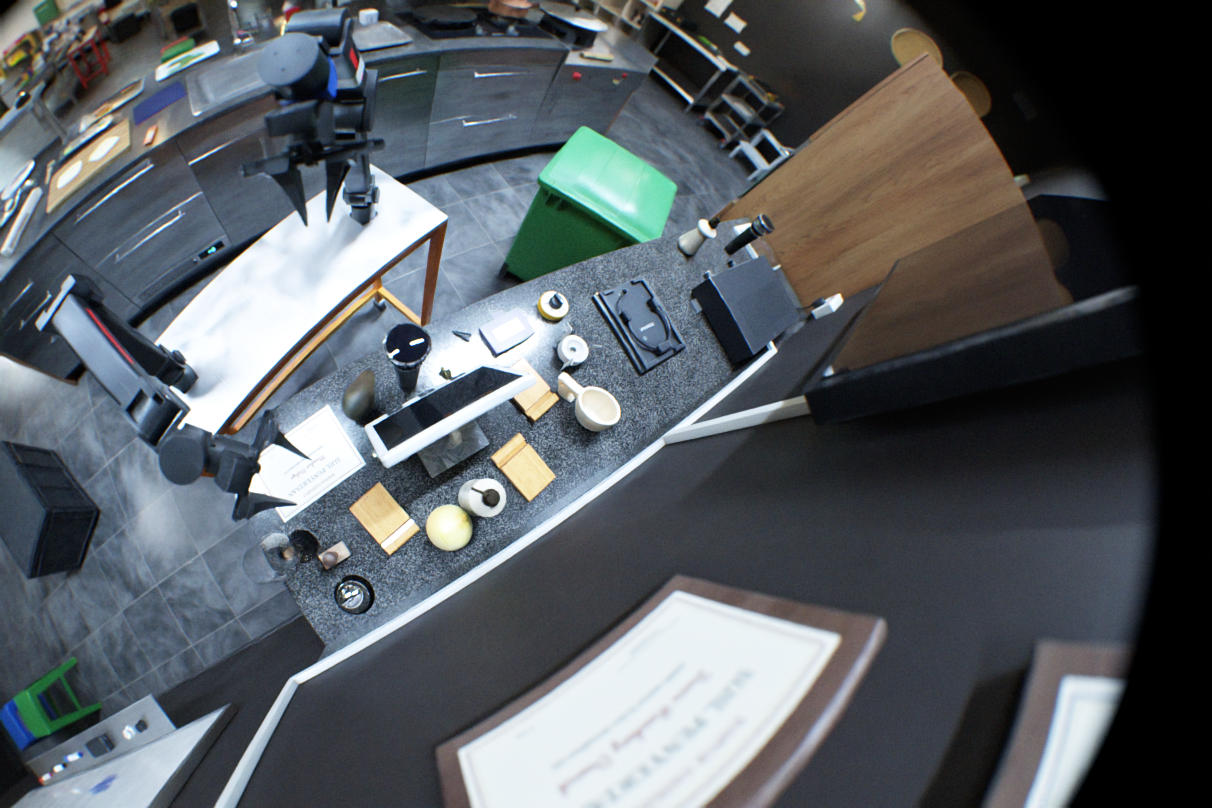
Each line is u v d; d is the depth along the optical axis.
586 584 0.413
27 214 0.412
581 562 0.480
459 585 0.648
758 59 1.676
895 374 0.193
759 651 0.162
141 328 1.329
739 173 2.602
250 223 1.313
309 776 0.267
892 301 0.306
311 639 0.863
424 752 0.255
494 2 0.858
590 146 1.063
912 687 0.078
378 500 0.709
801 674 0.128
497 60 1.057
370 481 0.725
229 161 0.919
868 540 0.178
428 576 0.734
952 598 0.089
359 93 0.375
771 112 2.074
